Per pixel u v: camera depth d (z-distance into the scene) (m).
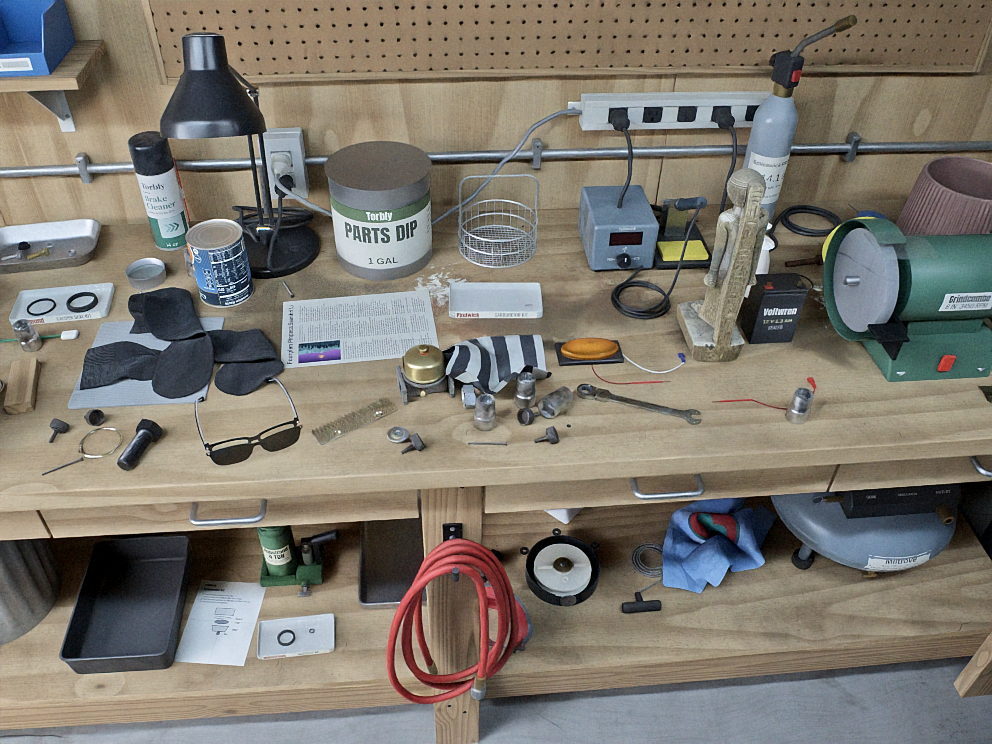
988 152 1.614
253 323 1.329
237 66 1.357
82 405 1.177
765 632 1.693
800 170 1.606
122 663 1.573
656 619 1.714
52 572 1.703
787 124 1.402
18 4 1.269
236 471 1.093
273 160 1.431
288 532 1.693
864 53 1.436
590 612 1.724
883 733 1.759
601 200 1.446
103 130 1.430
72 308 1.333
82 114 1.408
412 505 1.217
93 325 1.319
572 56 1.397
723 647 1.667
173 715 1.631
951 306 1.176
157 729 1.743
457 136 1.499
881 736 1.754
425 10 1.327
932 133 1.577
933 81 1.506
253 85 1.404
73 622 1.614
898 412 1.197
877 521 1.649
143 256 1.467
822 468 1.247
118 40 1.334
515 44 1.375
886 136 1.573
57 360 1.254
